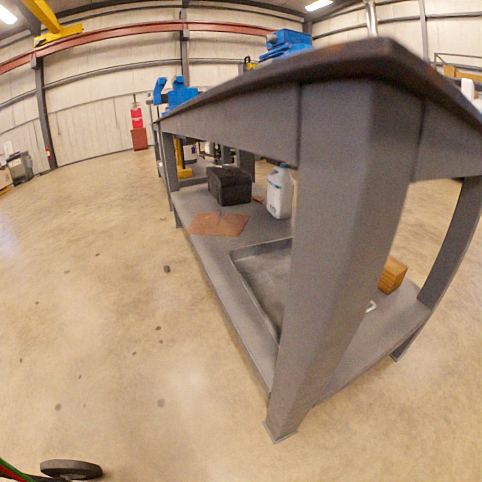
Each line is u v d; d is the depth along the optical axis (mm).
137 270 1325
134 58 6534
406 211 2011
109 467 413
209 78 8139
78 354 785
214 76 8164
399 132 122
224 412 632
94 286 1189
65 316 969
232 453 509
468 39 2577
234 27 6599
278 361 347
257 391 697
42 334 844
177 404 651
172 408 637
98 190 3084
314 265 201
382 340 510
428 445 393
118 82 6784
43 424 468
